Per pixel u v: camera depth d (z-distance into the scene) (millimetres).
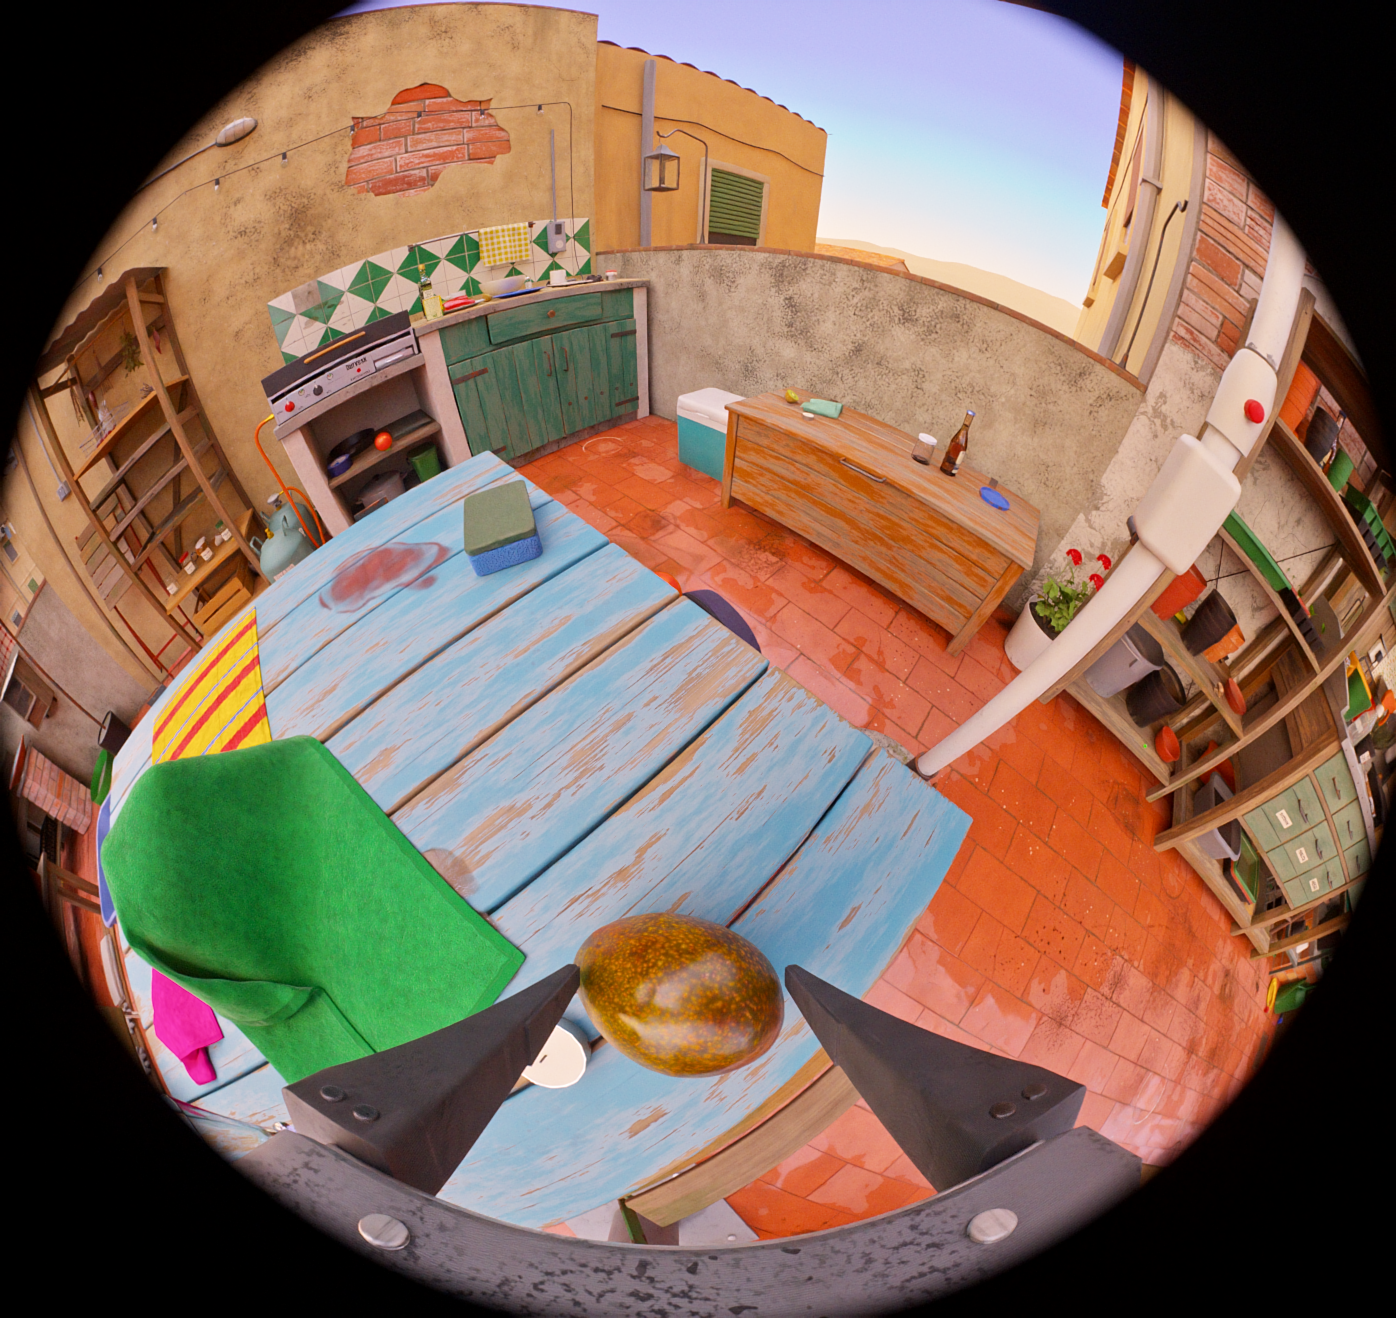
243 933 71
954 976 580
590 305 1463
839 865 185
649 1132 86
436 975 127
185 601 885
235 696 205
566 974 102
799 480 1271
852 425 1232
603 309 1542
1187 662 568
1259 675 414
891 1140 301
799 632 1217
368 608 283
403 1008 108
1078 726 995
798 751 228
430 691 239
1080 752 932
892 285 957
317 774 183
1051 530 1061
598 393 1855
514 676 252
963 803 868
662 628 282
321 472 1065
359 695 230
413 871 162
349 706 223
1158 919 477
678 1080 109
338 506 1191
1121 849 688
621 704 244
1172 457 149
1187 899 463
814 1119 193
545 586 304
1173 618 680
